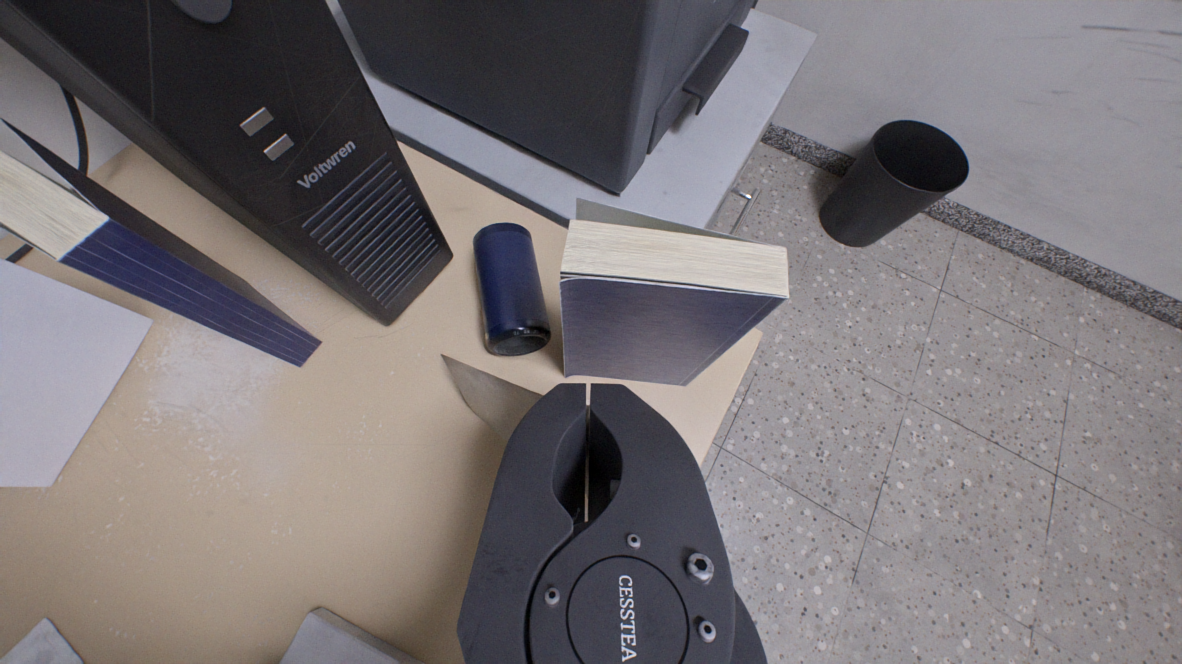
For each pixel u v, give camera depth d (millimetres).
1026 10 876
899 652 904
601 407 151
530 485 113
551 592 86
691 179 461
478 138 475
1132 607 947
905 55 1047
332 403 339
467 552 302
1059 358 1174
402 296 348
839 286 1242
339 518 308
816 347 1166
